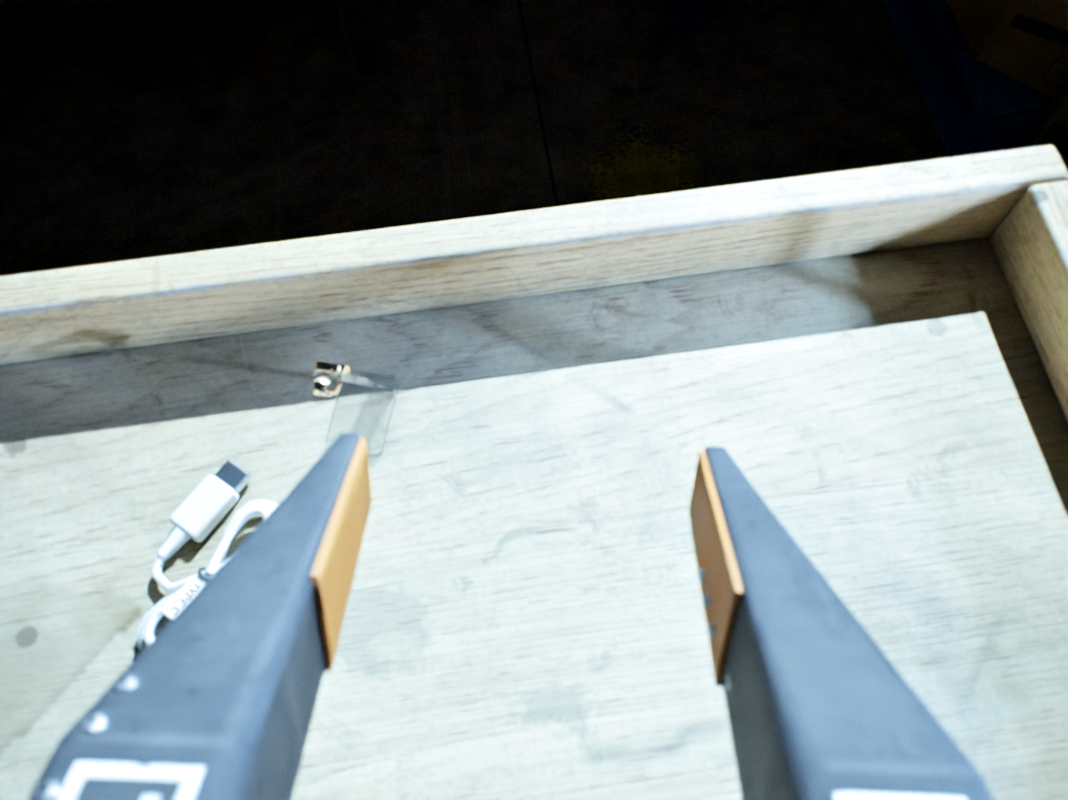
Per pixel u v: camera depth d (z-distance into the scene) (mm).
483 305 395
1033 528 349
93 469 366
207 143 1535
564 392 377
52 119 1563
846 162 1496
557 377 380
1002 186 370
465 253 360
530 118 1547
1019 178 370
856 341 385
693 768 315
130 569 348
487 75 1589
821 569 344
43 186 1502
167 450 369
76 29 1652
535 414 373
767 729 117
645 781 314
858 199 367
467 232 363
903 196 368
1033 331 380
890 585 341
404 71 1596
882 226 383
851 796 102
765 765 117
